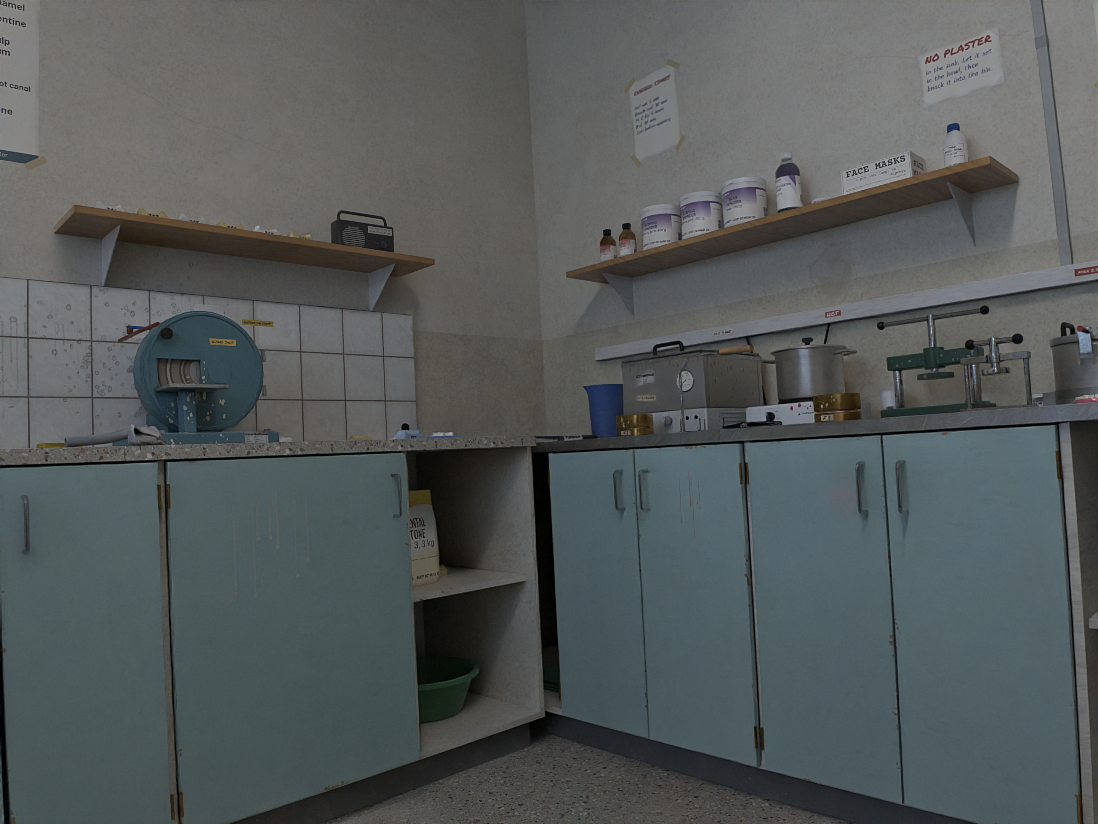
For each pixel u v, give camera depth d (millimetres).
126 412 2148
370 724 1917
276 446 1809
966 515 1513
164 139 2282
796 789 1839
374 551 1963
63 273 2077
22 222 2018
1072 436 1412
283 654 1783
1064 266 1887
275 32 2546
